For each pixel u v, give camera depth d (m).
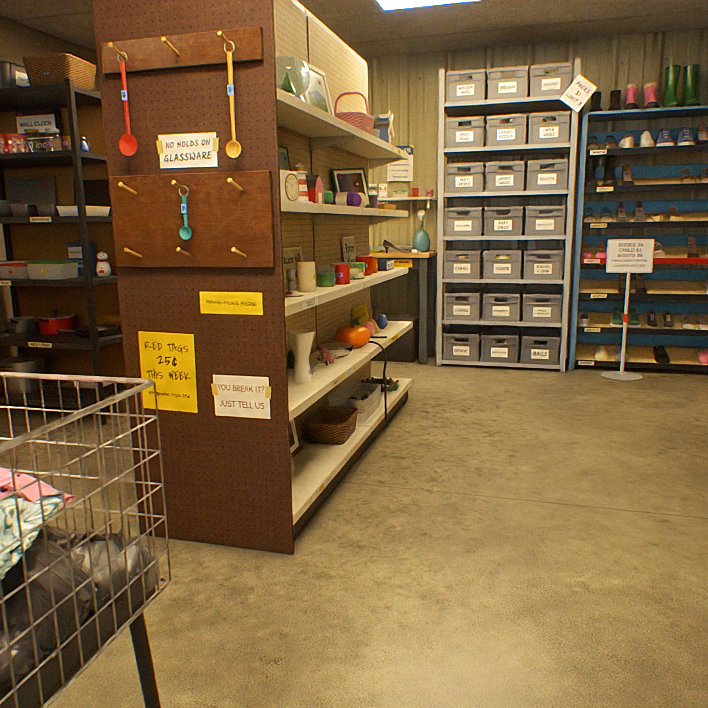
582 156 4.566
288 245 2.748
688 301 4.946
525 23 4.389
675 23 4.432
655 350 4.824
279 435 2.103
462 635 1.742
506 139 4.604
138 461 2.279
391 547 2.223
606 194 4.931
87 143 3.522
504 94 4.559
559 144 4.504
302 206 2.223
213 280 2.058
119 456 3.149
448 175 4.764
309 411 3.085
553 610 1.849
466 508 2.520
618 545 2.216
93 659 0.750
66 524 0.699
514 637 1.731
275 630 1.775
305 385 2.454
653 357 4.837
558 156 4.998
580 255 4.701
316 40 2.967
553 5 4.031
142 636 0.915
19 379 3.880
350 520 2.431
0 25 4.078
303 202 2.231
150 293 2.131
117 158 2.067
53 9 3.980
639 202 4.759
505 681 1.565
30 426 3.651
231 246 1.998
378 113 5.294
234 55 1.876
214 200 1.983
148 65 1.956
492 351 4.934
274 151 1.919
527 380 4.561
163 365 2.172
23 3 3.866
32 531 0.649
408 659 1.649
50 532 0.854
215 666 1.633
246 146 1.940
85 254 3.458
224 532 2.238
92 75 3.587
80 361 4.140
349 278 2.878
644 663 1.622
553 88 4.460
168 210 2.033
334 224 3.329
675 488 2.682
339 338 3.140
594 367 4.940
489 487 2.718
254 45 1.854
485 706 1.485
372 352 3.107
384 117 3.637
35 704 0.694
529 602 1.890
